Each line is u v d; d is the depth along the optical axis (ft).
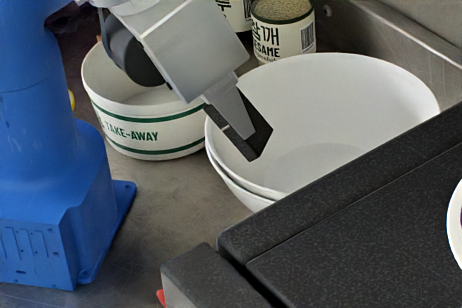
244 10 4.191
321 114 3.701
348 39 4.111
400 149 2.223
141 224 3.597
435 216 2.075
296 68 3.676
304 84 3.694
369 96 3.656
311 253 2.031
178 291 2.020
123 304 3.347
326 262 2.012
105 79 3.989
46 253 3.326
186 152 3.818
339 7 4.074
